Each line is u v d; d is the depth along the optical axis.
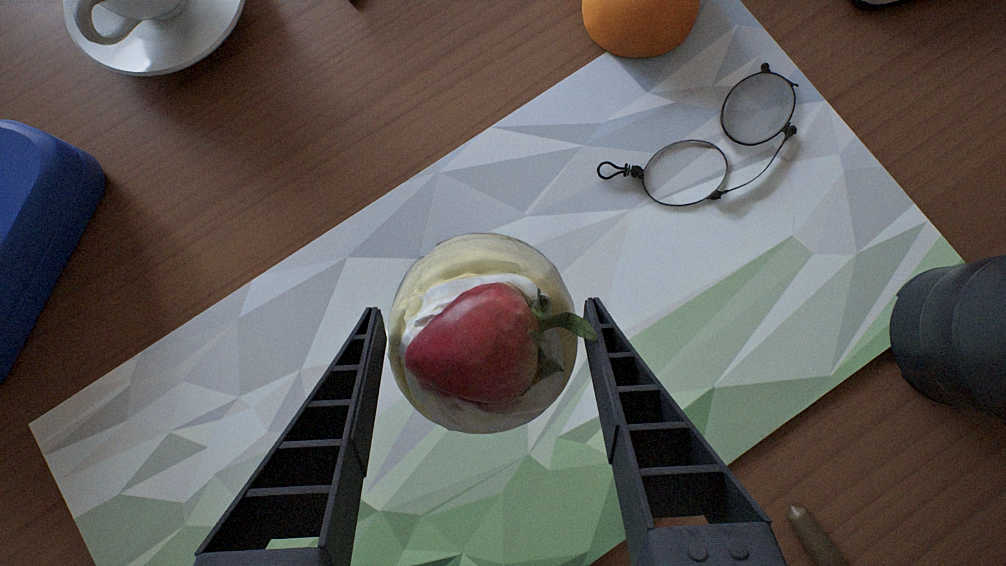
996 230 0.312
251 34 0.350
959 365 0.250
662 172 0.322
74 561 0.297
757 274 0.310
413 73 0.342
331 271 0.318
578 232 0.317
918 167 0.320
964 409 0.296
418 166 0.331
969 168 0.319
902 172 0.320
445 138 0.333
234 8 0.334
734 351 0.302
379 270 0.317
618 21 0.316
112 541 0.295
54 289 0.324
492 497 0.293
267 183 0.332
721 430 0.295
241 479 0.299
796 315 0.305
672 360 0.303
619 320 0.307
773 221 0.315
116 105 0.345
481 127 0.334
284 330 0.313
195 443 0.303
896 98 0.328
